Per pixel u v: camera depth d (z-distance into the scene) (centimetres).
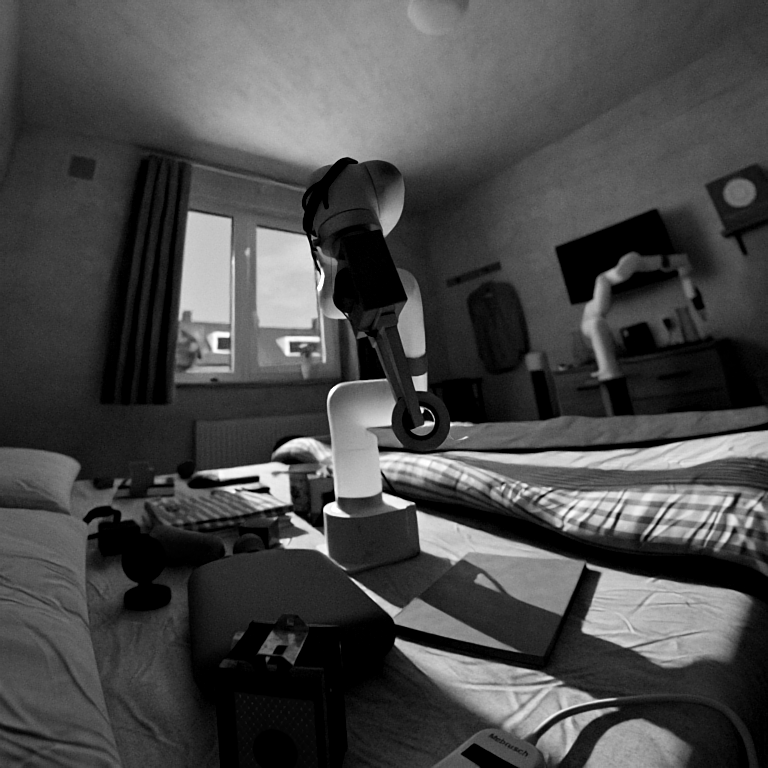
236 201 302.4
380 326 38.7
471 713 22.5
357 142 290.8
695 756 13.9
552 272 288.1
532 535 55.9
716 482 37.8
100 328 218.1
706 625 24.7
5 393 179.6
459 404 297.4
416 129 280.2
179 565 55.3
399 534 56.1
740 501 32.8
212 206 301.0
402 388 36.1
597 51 215.2
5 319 192.9
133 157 270.8
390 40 205.8
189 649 33.4
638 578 36.0
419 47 211.1
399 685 27.0
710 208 205.0
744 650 20.8
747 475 38.0
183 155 290.5
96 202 245.0
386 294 38.7
